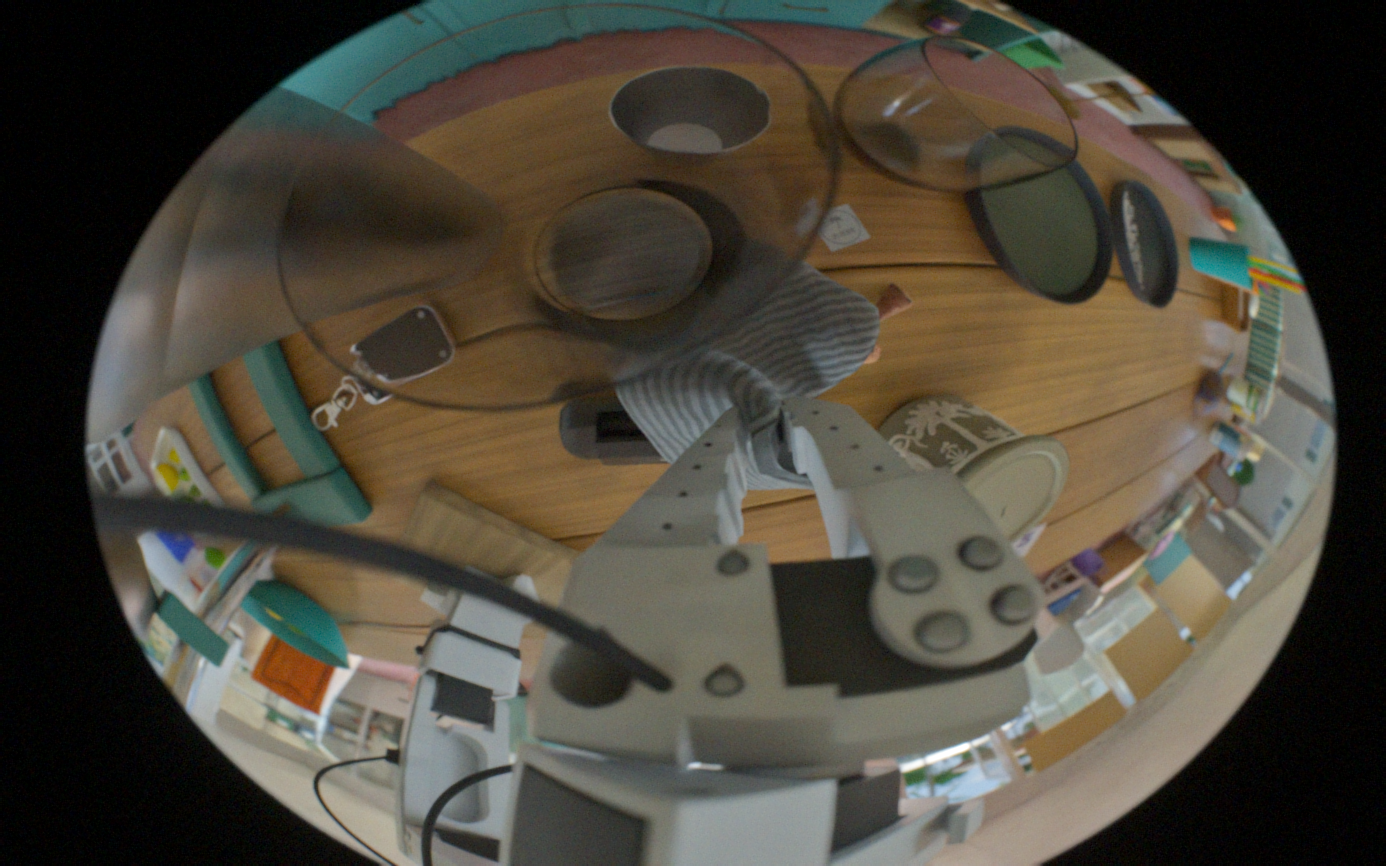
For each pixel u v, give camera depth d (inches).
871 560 2.00
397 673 101.33
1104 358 8.18
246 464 6.41
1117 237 5.39
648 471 8.70
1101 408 9.36
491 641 6.54
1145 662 50.30
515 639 7.20
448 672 5.15
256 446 6.69
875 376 7.93
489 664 6.03
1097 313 7.25
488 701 5.23
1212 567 64.81
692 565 2.05
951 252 6.36
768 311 6.50
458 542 8.62
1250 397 7.84
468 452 7.92
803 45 17.92
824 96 4.11
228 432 5.69
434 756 3.22
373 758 2.17
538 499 8.85
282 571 10.16
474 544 8.70
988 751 62.54
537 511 9.05
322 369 6.11
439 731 3.97
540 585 9.79
